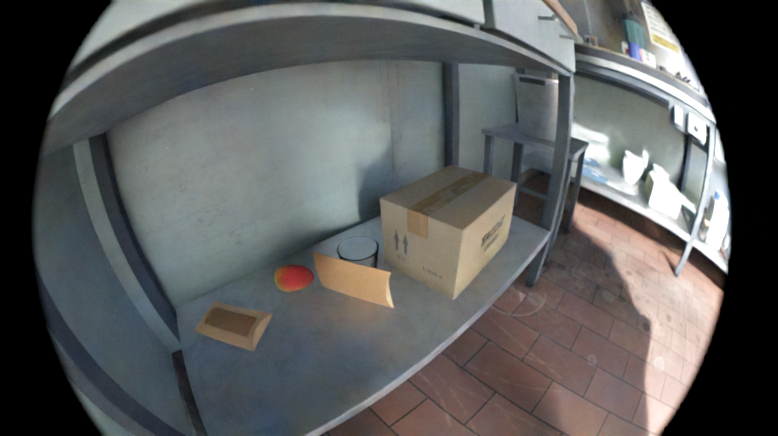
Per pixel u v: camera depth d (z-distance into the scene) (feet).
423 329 1.573
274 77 1.740
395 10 0.529
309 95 1.991
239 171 1.867
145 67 0.323
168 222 1.586
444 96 2.778
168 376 1.454
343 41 0.850
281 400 1.154
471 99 3.294
